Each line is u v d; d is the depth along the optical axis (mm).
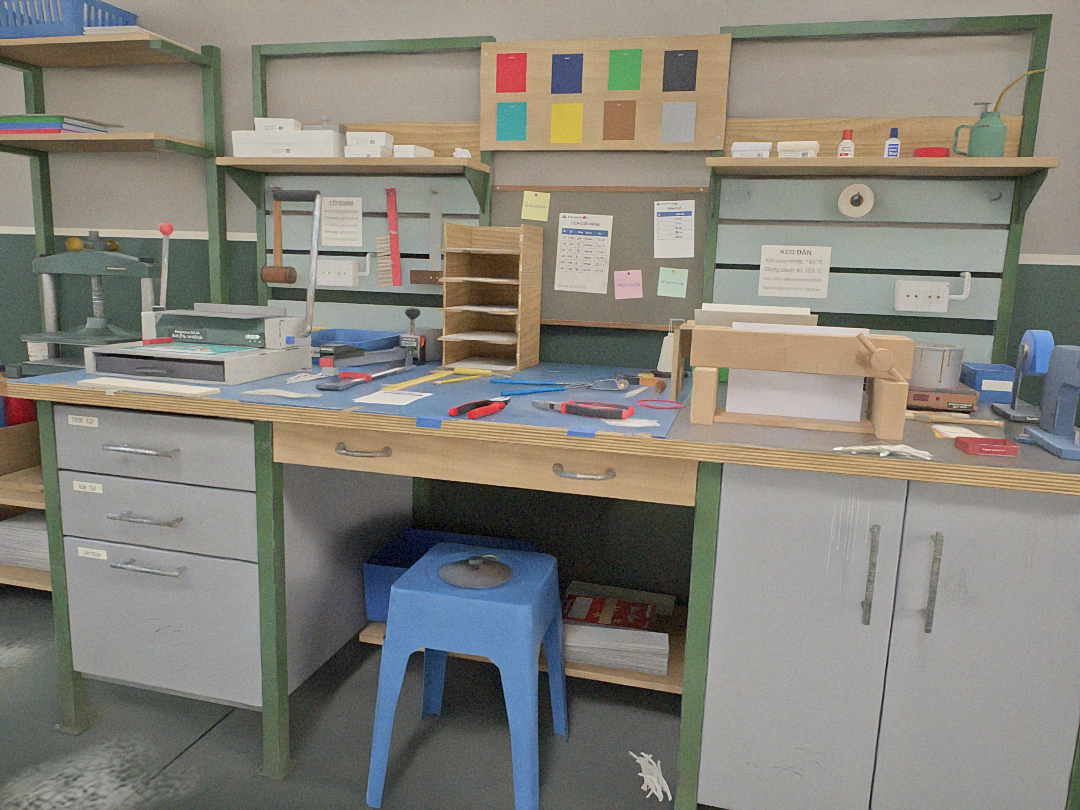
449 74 2262
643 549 2344
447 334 2135
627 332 2252
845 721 1387
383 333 2383
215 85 2392
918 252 1989
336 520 1954
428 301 2390
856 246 2023
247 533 1642
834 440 1360
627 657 1893
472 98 2257
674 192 2127
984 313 1974
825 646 1375
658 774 1754
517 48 2144
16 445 2633
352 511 2032
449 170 2191
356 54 2322
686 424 1455
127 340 2293
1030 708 1305
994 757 1333
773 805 1446
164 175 2550
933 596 1273
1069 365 1330
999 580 1285
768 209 2063
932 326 2049
